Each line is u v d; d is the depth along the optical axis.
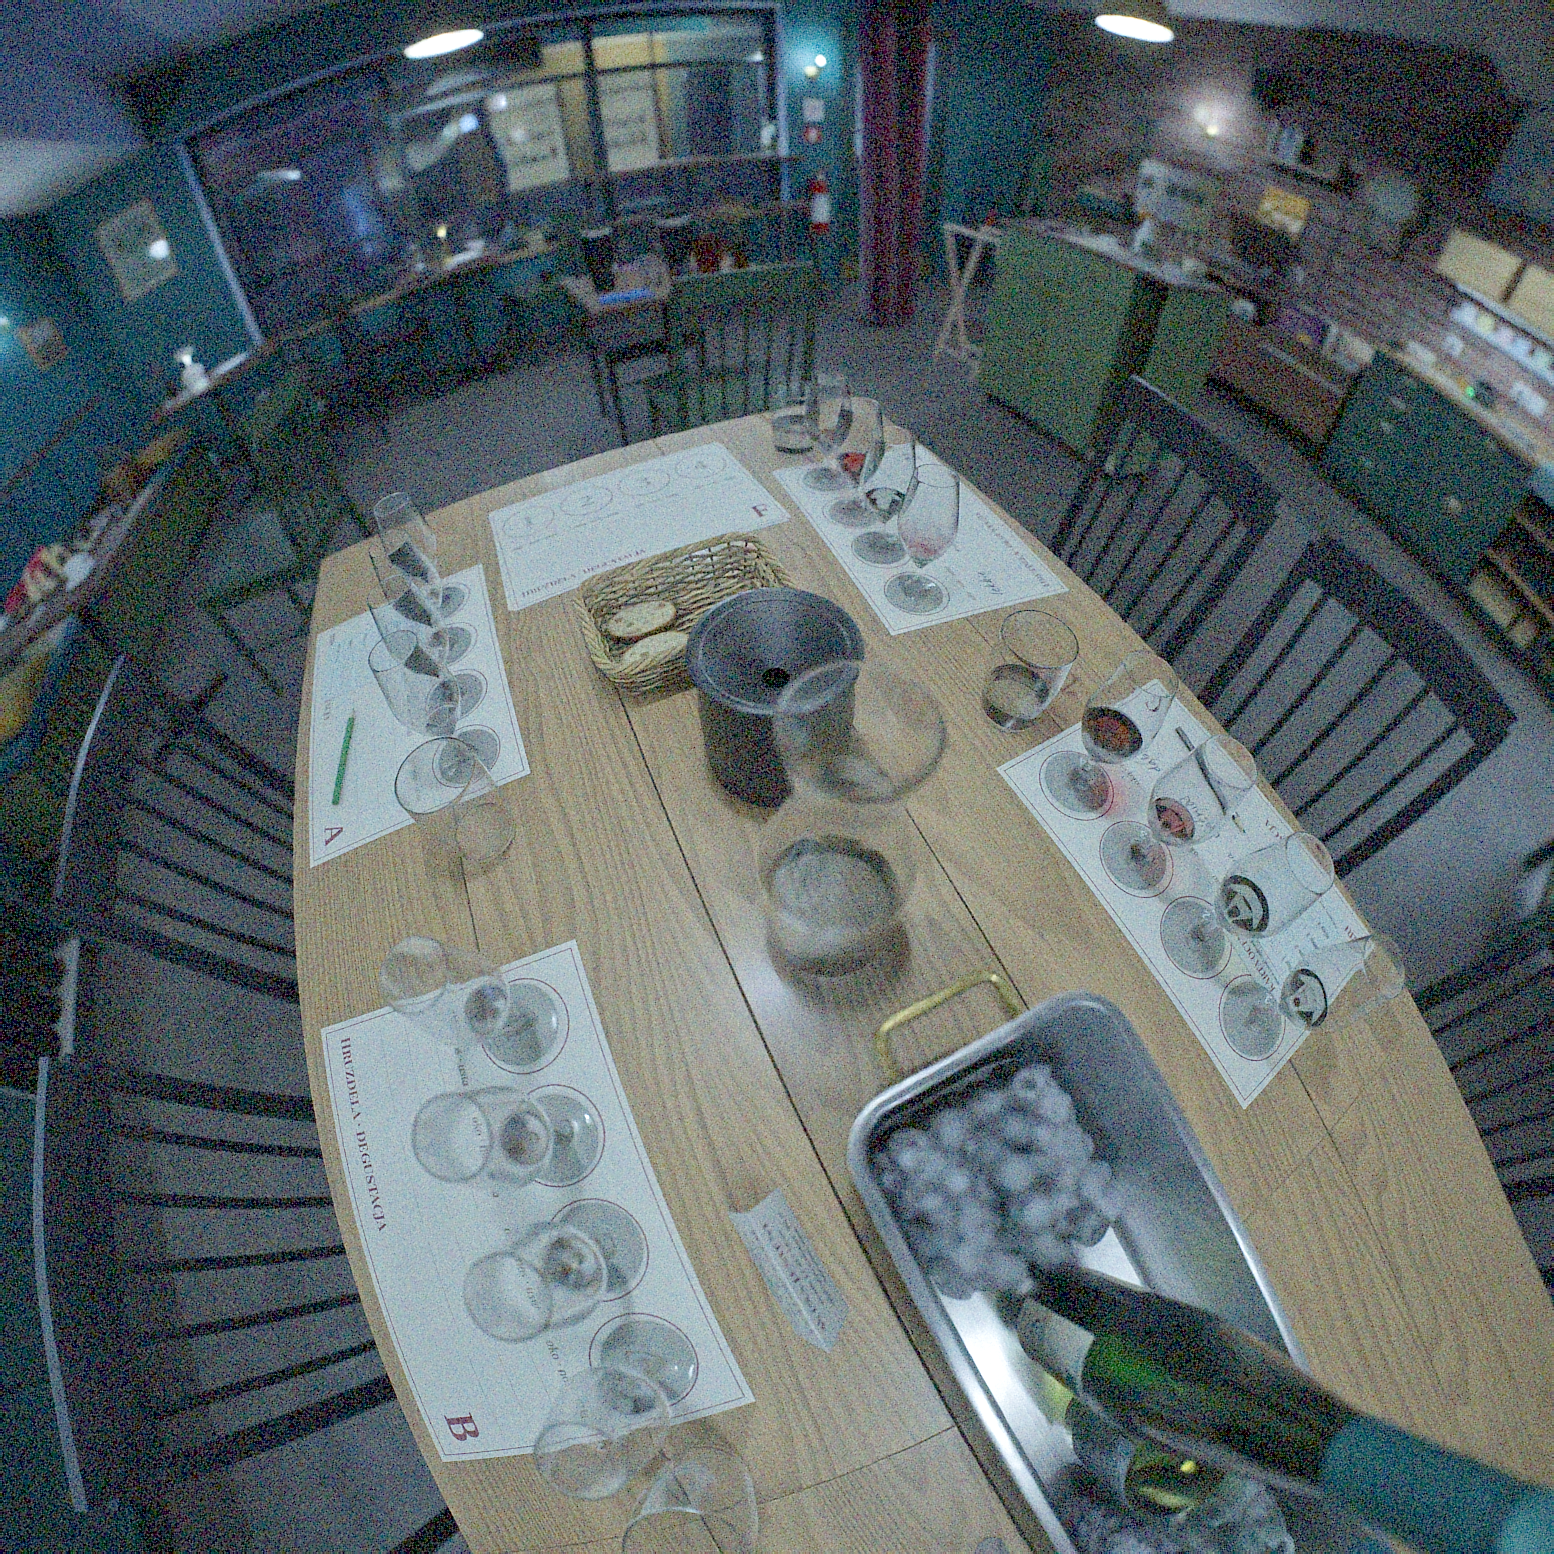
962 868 0.485
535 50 1.823
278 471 1.151
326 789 0.545
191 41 0.831
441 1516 0.308
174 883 1.293
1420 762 0.571
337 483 1.495
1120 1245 0.312
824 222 3.269
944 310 3.465
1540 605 1.399
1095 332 1.768
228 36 0.945
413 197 2.340
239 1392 0.253
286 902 1.272
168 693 0.611
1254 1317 0.196
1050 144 2.745
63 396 1.496
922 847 0.497
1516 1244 0.211
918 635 0.628
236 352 2.416
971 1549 0.193
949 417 2.448
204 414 2.573
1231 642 1.662
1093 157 2.737
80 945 1.093
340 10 1.143
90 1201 0.245
